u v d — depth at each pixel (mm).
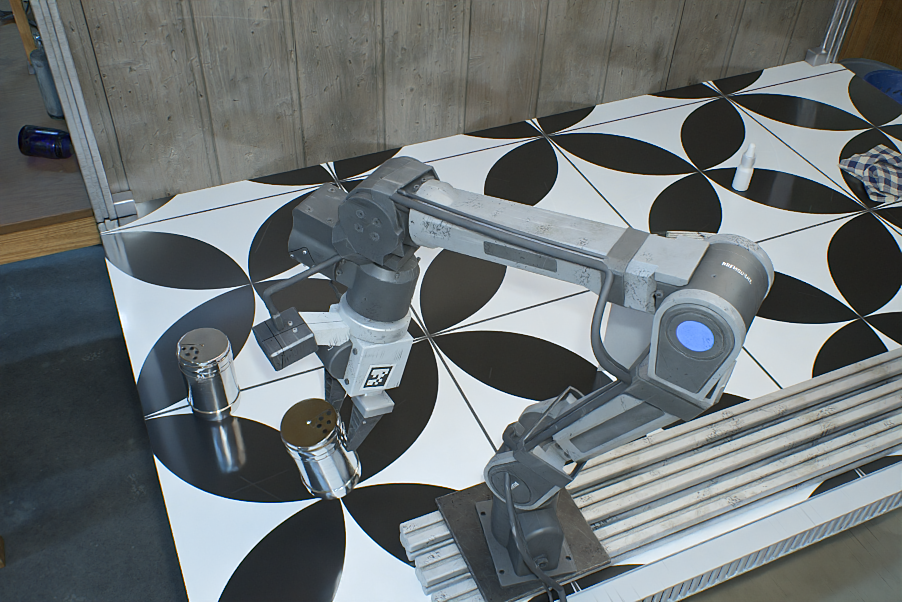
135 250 1305
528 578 890
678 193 1450
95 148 1272
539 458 774
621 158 1520
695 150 1545
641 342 1106
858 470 1052
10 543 1975
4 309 2514
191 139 1357
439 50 1434
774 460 1052
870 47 3384
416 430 1076
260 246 1320
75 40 1195
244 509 987
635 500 975
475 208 699
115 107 1276
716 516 984
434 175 750
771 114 1640
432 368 1151
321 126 1435
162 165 1365
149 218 1361
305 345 773
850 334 1220
